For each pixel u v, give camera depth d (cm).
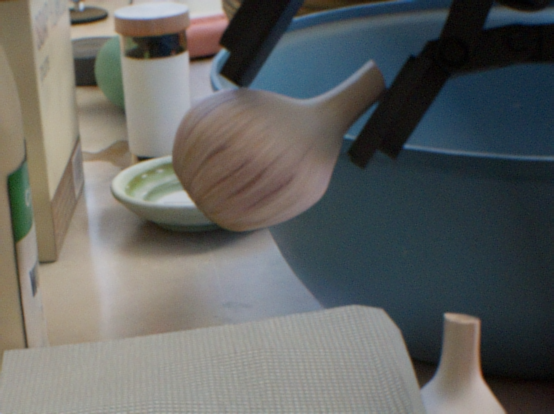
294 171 40.3
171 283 64.7
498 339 49.1
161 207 68.2
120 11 75.8
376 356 32.2
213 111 40.7
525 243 45.7
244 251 67.8
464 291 47.9
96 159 84.1
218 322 60.1
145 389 31.3
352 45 67.0
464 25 38.5
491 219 45.7
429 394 42.0
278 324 34.3
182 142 41.3
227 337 33.8
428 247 47.6
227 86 57.0
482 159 43.5
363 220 49.0
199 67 105.2
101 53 92.3
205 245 69.0
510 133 69.6
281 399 30.7
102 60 91.7
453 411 41.3
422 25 68.2
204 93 97.5
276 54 63.6
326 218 50.6
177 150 41.7
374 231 48.9
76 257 68.8
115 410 30.4
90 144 87.5
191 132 40.9
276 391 30.9
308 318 34.3
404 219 47.6
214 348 33.1
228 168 40.2
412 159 44.8
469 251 46.8
